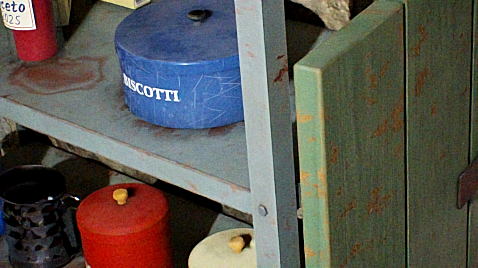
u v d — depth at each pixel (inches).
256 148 46.15
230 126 52.62
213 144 51.30
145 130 52.88
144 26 54.50
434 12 38.04
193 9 55.79
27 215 67.44
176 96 51.83
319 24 61.94
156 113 52.77
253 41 43.67
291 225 48.16
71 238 70.13
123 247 61.49
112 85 57.16
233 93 52.02
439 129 40.63
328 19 61.40
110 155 53.06
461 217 44.49
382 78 35.77
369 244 37.68
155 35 53.48
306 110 33.18
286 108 45.62
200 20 53.99
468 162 44.10
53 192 71.29
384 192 37.79
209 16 54.87
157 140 51.99
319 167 33.89
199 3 56.43
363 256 37.48
